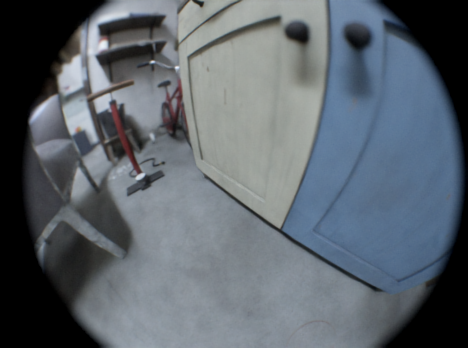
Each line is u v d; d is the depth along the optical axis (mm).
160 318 153
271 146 241
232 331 159
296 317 178
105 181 605
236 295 244
